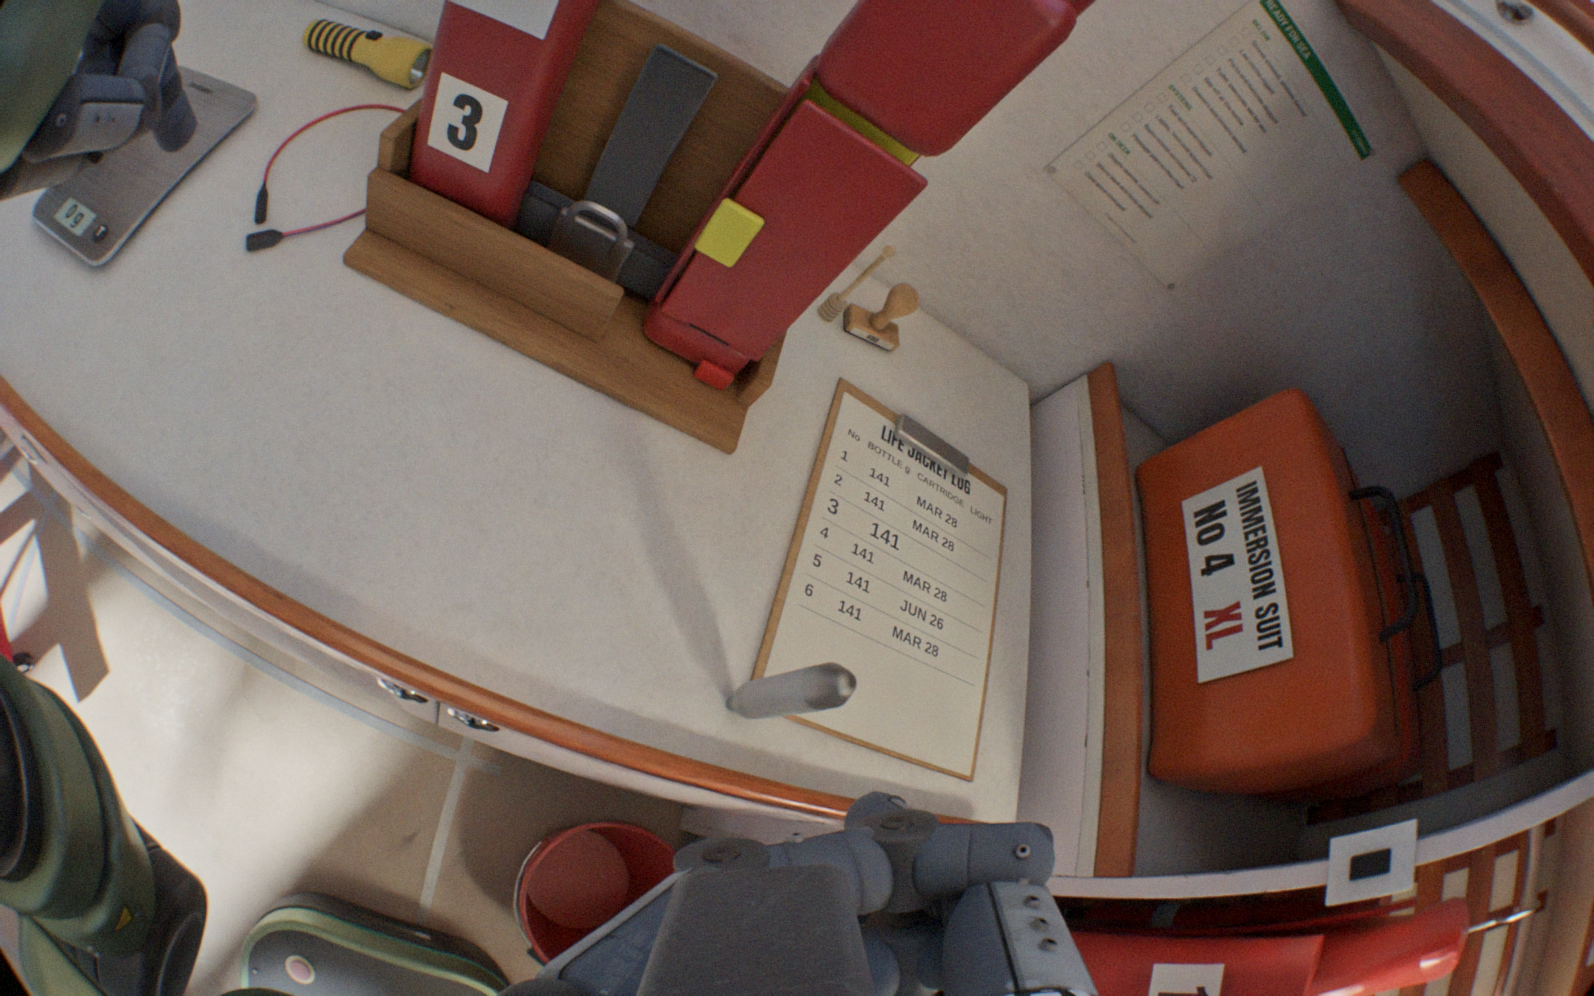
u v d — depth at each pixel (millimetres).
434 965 635
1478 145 212
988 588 591
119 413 242
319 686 895
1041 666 615
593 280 407
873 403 603
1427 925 271
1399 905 333
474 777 996
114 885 67
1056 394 777
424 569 345
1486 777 442
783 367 565
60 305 211
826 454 546
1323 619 426
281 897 681
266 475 303
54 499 608
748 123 373
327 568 310
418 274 395
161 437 261
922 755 479
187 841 604
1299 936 328
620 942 69
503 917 906
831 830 774
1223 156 464
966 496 623
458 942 785
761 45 484
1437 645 516
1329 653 409
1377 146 381
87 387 226
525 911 748
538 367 438
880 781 457
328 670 695
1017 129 509
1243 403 720
